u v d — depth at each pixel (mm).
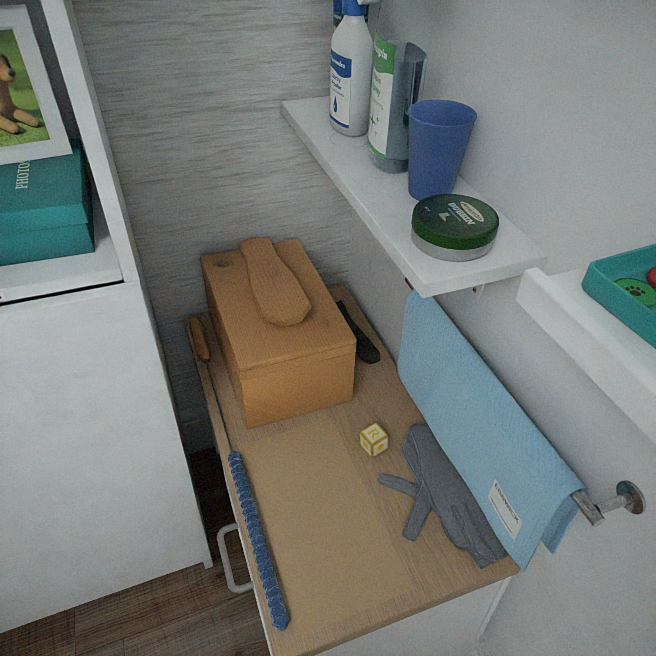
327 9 873
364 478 867
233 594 1175
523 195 624
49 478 834
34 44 646
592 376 371
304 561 770
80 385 741
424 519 810
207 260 1024
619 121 486
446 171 646
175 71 853
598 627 676
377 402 979
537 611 801
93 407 774
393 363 1049
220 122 926
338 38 746
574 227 562
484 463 705
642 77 457
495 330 736
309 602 731
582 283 412
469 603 812
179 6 802
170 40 825
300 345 866
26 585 984
